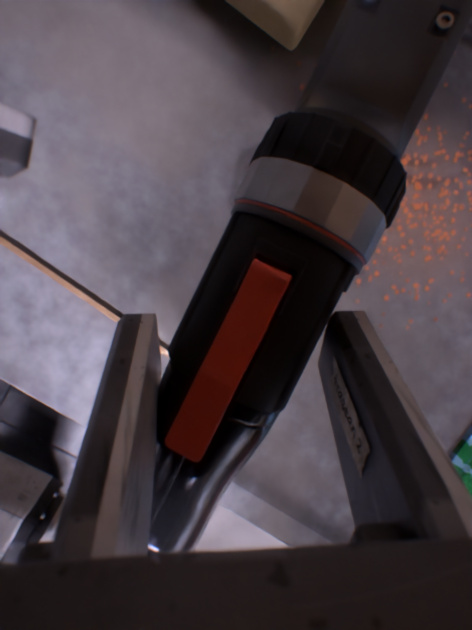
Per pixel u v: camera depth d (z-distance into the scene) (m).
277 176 0.092
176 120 0.203
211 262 0.102
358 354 0.091
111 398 0.078
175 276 0.212
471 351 0.235
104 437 0.071
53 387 0.212
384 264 0.223
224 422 0.095
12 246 0.199
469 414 0.239
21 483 0.537
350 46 0.101
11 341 0.207
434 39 0.098
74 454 0.914
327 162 0.088
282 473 0.231
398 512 0.068
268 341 0.093
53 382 0.212
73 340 0.210
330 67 0.101
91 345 0.211
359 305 0.224
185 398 0.090
